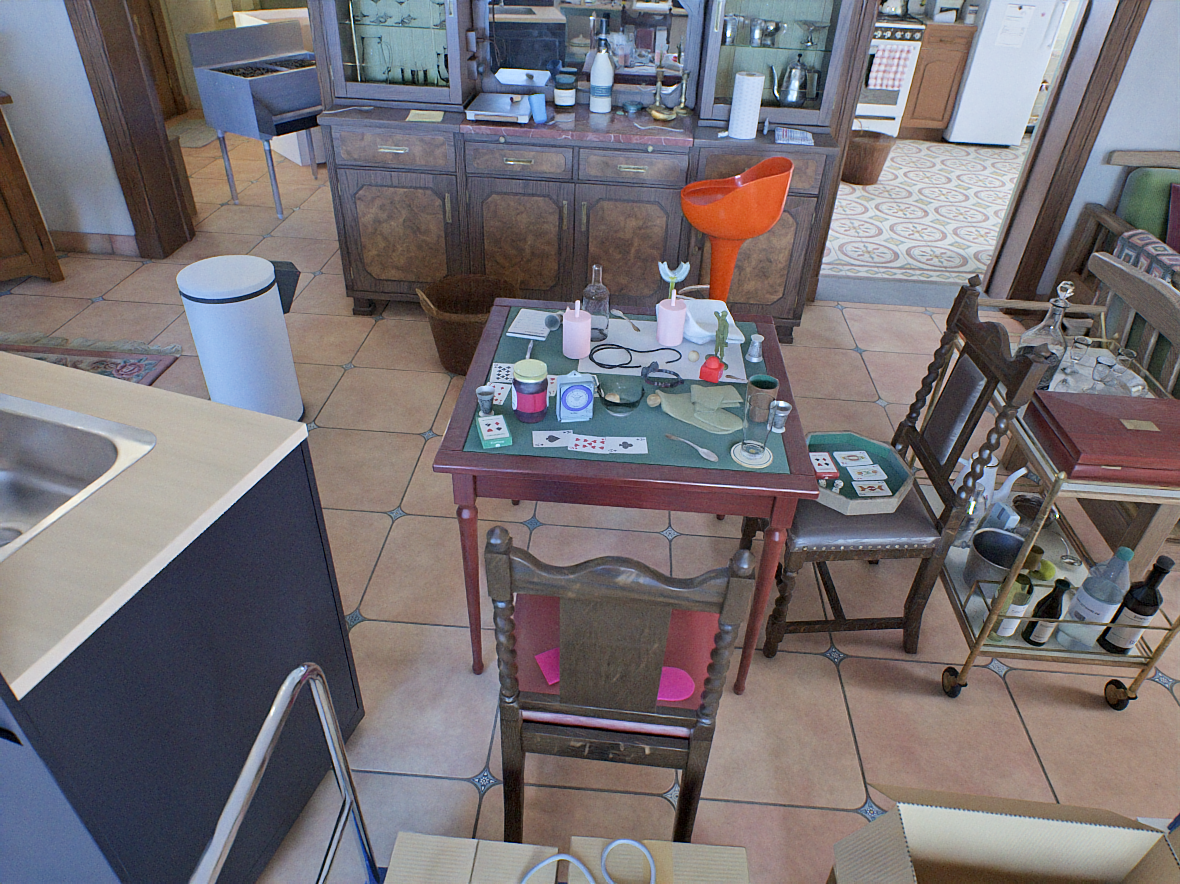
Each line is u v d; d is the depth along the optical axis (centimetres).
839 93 345.6
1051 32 614.3
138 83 379.6
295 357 335.5
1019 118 651.7
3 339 336.4
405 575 234.6
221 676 133.7
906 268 444.5
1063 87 358.3
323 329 356.8
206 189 501.6
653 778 184.8
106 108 368.7
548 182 326.9
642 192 327.0
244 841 151.4
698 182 294.8
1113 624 186.0
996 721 201.7
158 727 121.2
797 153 314.2
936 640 222.8
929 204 538.9
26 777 106.8
